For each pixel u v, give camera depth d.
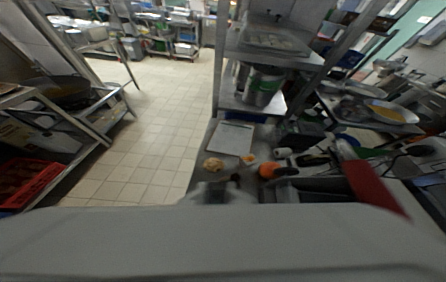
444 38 2.172
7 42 1.125
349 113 0.969
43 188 0.998
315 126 0.708
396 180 0.320
